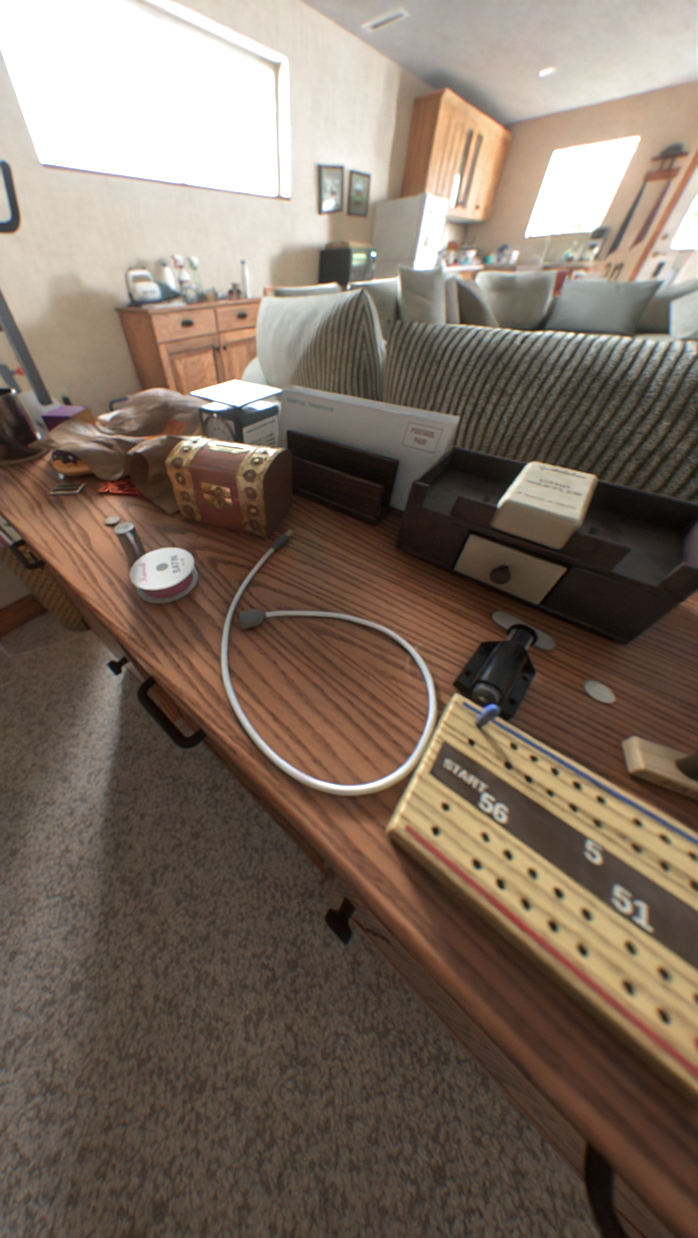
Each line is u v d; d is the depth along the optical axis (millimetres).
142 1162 478
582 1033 134
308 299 734
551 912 147
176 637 287
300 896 675
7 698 1015
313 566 350
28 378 1456
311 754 215
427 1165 470
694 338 2400
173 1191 462
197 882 696
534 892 151
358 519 409
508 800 177
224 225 2551
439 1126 491
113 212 2040
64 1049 550
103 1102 513
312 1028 558
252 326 2661
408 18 2483
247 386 494
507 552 279
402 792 198
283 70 2416
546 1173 463
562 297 2736
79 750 897
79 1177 471
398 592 319
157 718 326
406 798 180
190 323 2255
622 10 2491
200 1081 524
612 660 258
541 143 4377
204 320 2347
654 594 232
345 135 2976
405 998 577
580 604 267
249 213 2651
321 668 261
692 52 3047
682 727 220
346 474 386
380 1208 449
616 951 138
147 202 2142
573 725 223
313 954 618
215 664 266
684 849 161
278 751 217
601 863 158
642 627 247
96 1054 545
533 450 425
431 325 484
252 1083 521
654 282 2482
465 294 2266
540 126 4312
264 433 489
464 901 161
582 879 154
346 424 407
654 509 277
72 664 1098
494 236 5106
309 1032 555
